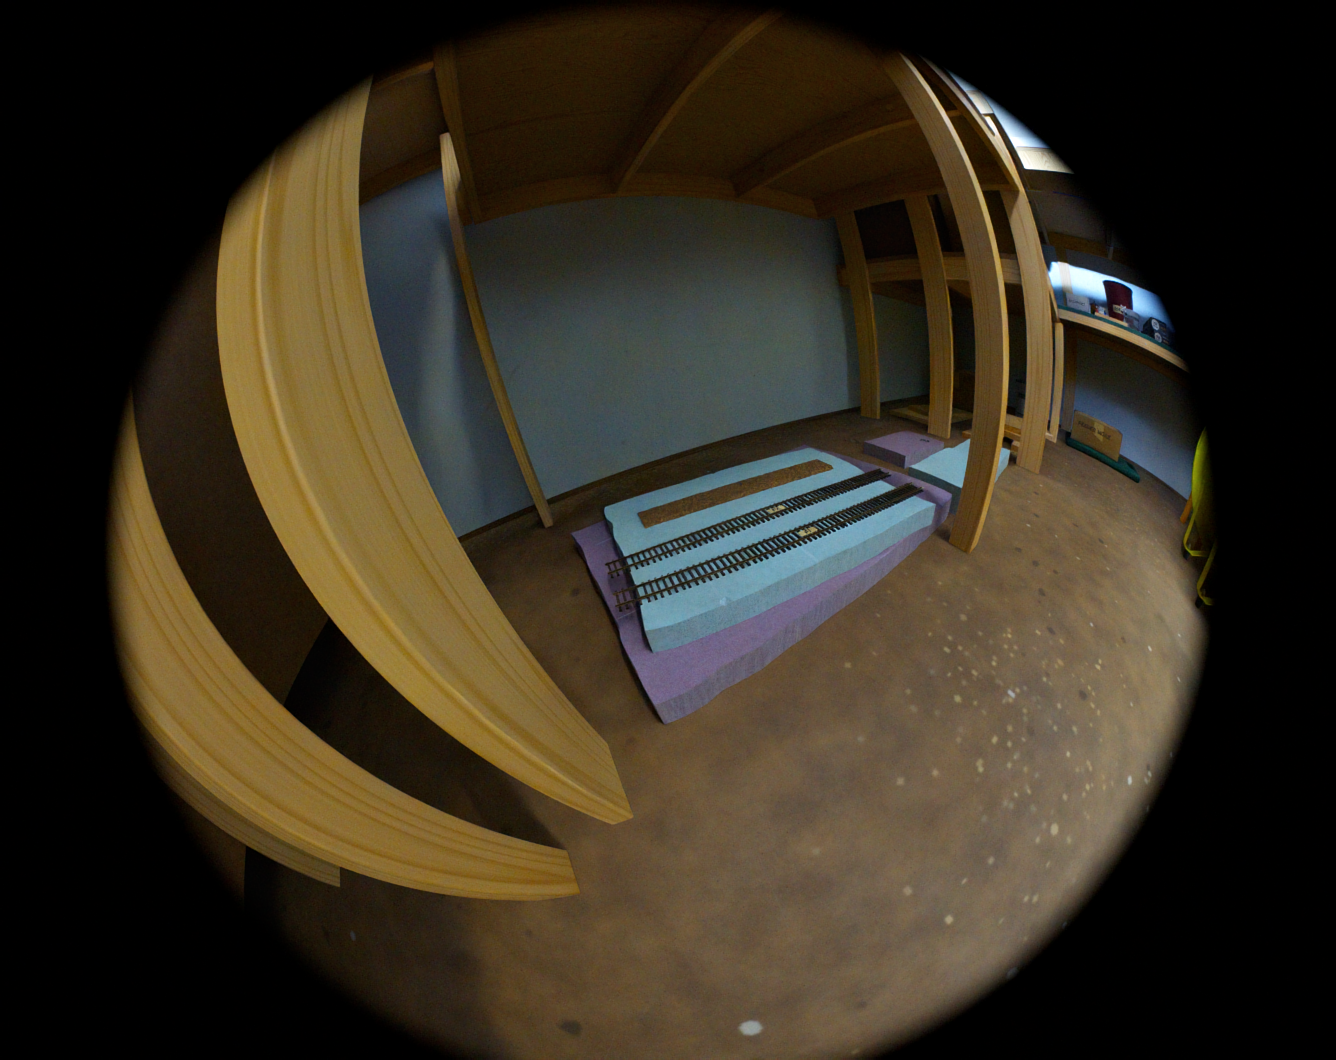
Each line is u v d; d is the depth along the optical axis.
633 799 0.190
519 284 0.477
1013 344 0.676
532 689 0.138
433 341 0.462
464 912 0.096
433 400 0.523
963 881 0.054
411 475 0.091
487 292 0.459
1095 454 0.333
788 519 0.339
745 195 0.454
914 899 0.065
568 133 0.199
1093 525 0.204
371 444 0.066
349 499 0.053
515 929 0.093
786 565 0.276
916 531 0.314
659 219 0.486
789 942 0.074
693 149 0.302
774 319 0.711
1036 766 0.082
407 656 0.063
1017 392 0.654
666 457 0.797
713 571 0.286
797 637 0.276
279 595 0.224
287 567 0.254
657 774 0.205
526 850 0.118
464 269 0.336
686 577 0.291
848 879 0.100
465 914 0.095
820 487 0.386
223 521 0.126
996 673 0.168
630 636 0.287
